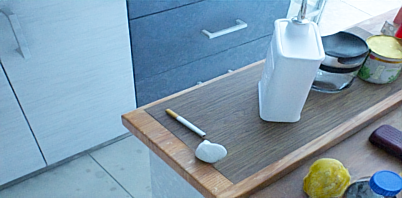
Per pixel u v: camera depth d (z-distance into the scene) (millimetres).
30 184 1447
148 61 1354
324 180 631
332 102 793
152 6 1195
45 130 1286
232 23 1488
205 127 705
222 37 1511
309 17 2342
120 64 1283
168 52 1384
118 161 1565
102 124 1439
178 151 660
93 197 1439
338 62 742
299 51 629
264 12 1563
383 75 833
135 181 1508
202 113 729
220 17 1422
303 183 683
